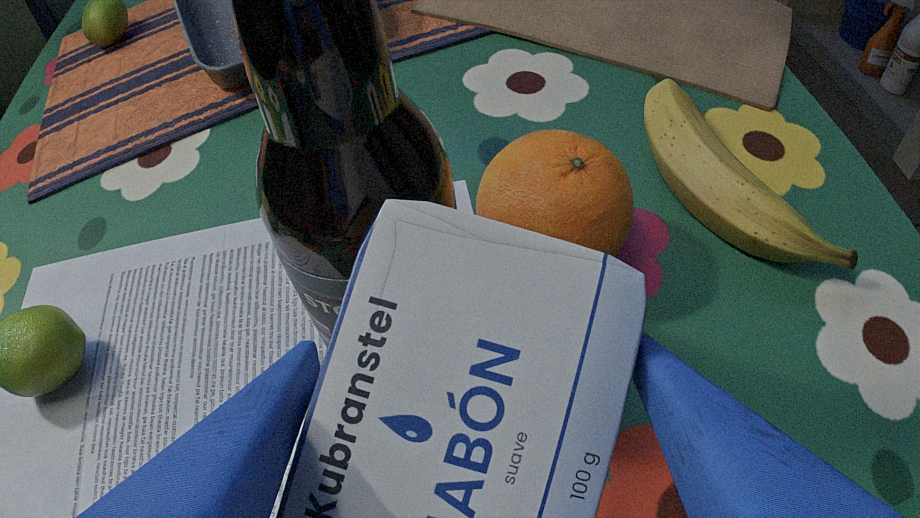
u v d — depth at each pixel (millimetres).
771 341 270
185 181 372
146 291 318
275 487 98
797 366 260
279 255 191
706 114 372
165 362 288
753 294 287
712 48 413
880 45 1382
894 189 1293
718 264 300
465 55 430
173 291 316
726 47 413
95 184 382
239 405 103
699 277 296
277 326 297
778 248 275
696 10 445
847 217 312
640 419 253
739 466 81
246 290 312
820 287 285
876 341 263
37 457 257
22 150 423
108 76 466
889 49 1383
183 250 334
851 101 1506
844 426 239
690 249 307
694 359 268
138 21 527
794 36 1699
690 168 301
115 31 483
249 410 101
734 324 277
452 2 468
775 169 338
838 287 284
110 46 502
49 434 265
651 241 312
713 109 375
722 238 305
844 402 246
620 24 435
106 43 488
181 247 336
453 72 418
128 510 73
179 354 291
